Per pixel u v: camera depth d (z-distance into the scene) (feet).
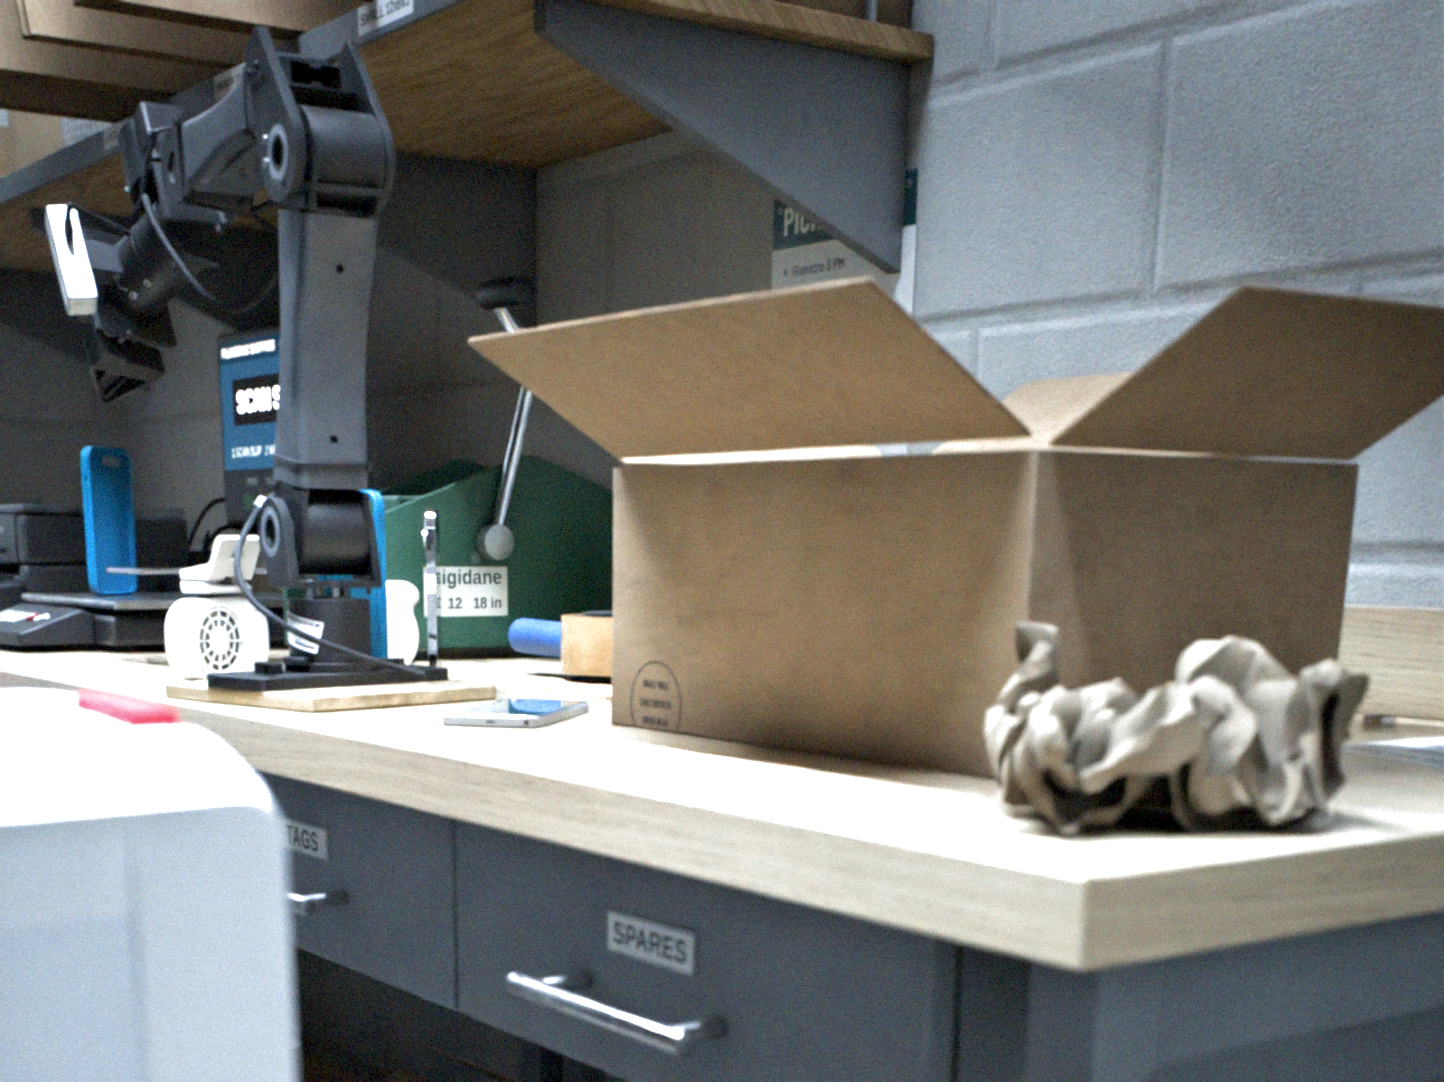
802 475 3.684
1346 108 4.666
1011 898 2.528
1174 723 2.695
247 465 8.841
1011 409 4.681
